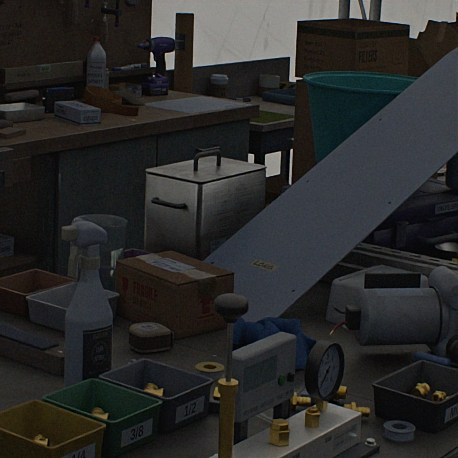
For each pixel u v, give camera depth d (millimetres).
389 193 2945
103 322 2251
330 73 3642
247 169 3138
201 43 7141
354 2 8367
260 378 1988
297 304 2862
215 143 5683
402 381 2315
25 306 2666
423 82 3325
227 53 7345
